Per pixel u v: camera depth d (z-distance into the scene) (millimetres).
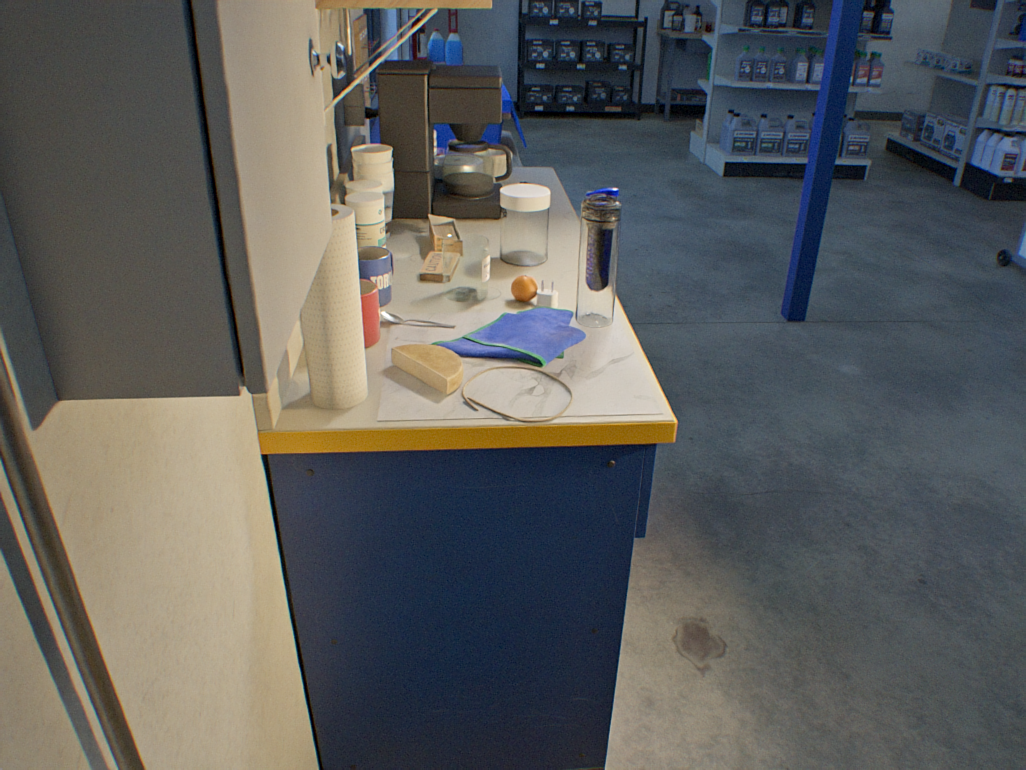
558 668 1394
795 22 5771
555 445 1156
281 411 1151
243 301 513
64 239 481
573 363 1300
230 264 501
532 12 7514
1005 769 1639
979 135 5979
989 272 4412
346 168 2004
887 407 3020
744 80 5788
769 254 4536
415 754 1478
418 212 1942
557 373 1269
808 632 1999
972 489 2555
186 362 530
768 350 3431
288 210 621
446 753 1484
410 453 1149
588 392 1217
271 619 1154
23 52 427
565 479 1195
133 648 650
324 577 1248
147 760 665
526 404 1181
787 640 1975
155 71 440
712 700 1810
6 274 470
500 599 1301
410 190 1915
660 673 1879
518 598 1304
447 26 7900
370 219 1574
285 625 1247
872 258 4541
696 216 5147
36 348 507
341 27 2023
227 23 445
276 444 1115
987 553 2272
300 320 1315
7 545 465
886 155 7072
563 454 1173
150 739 675
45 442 516
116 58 434
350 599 1275
